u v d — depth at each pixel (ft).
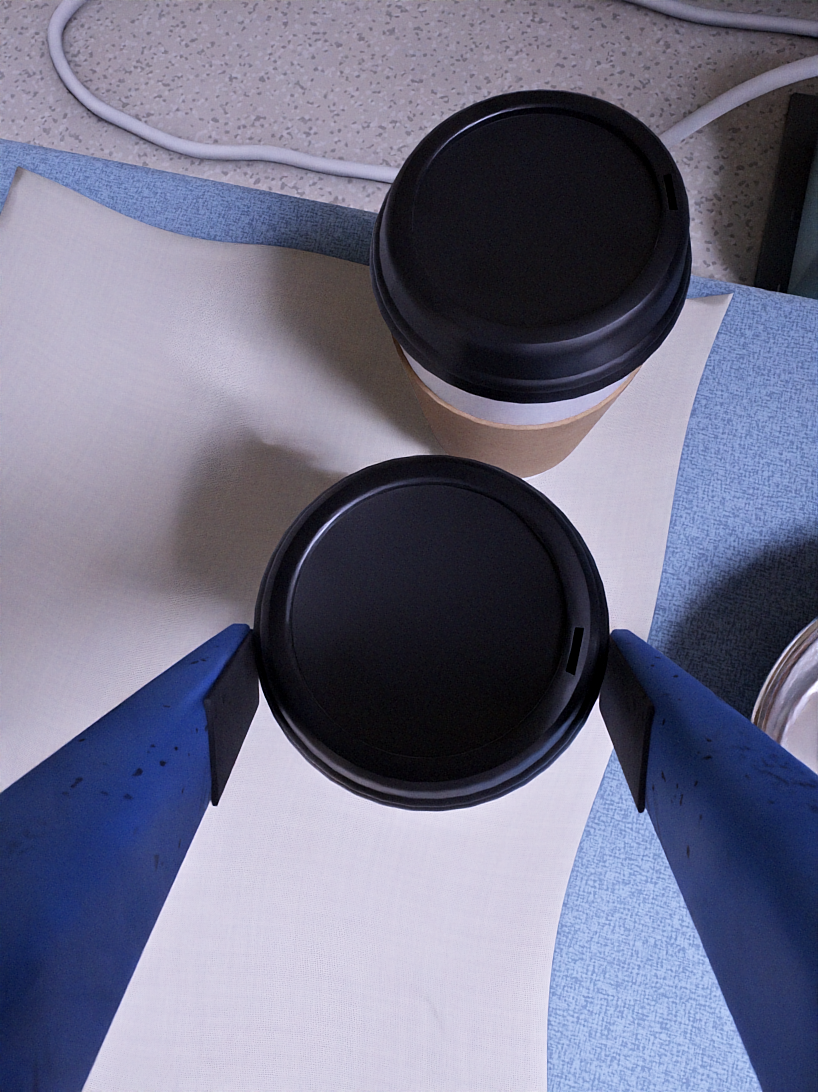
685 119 1.110
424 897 0.738
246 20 1.394
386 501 0.468
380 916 0.737
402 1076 0.702
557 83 1.323
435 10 1.374
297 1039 0.718
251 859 0.756
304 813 0.763
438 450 0.838
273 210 0.923
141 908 0.316
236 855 0.758
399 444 0.842
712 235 1.240
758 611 0.783
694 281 0.872
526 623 0.442
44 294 0.912
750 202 1.249
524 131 0.519
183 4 1.411
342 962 0.730
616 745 0.465
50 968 0.242
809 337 0.845
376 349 0.870
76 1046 0.259
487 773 0.420
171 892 0.754
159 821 0.336
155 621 0.815
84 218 0.932
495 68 1.338
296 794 0.767
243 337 0.881
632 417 0.833
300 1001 0.725
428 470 0.463
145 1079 0.718
